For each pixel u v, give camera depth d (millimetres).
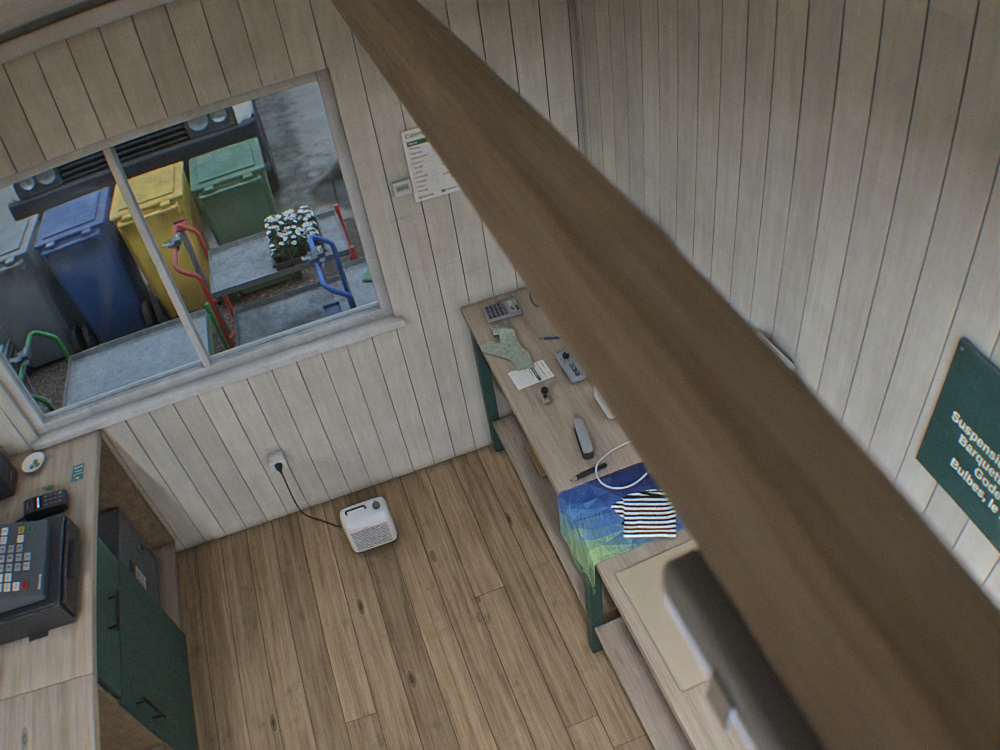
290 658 3130
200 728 2919
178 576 3496
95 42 2093
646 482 2482
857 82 1406
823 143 1585
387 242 2943
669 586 479
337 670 3070
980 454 1382
